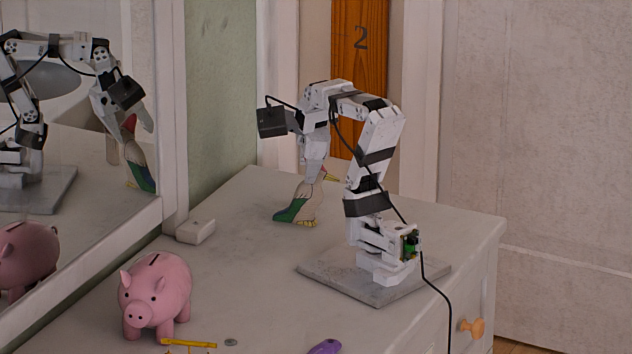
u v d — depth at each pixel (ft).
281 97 14.090
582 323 13.193
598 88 12.450
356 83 13.747
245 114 10.080
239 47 9.859
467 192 13.238
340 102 8.678
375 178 8.715
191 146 9.575
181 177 9.151
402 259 8.689
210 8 9.474
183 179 9.175
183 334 8.380
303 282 8.836
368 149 8.580
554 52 12.504
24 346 8.275
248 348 8.270
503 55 12.690
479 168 13.116
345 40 13.649
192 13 9.308
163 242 9.206
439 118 13.250
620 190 12.659
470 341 9.484
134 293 8.154
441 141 13.336
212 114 9.722
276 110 9.014
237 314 8.550
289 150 14.243
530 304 13.340
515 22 12.575
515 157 12.961
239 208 9.560
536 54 12.574
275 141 10.379
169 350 8.250
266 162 10.324
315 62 13.897
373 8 13.443
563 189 12.865
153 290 8.148
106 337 8.351
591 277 13.017
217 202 9.623
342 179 14.189
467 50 12.808
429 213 9.521
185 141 9.117
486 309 9.538
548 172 12.871
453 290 8.998
